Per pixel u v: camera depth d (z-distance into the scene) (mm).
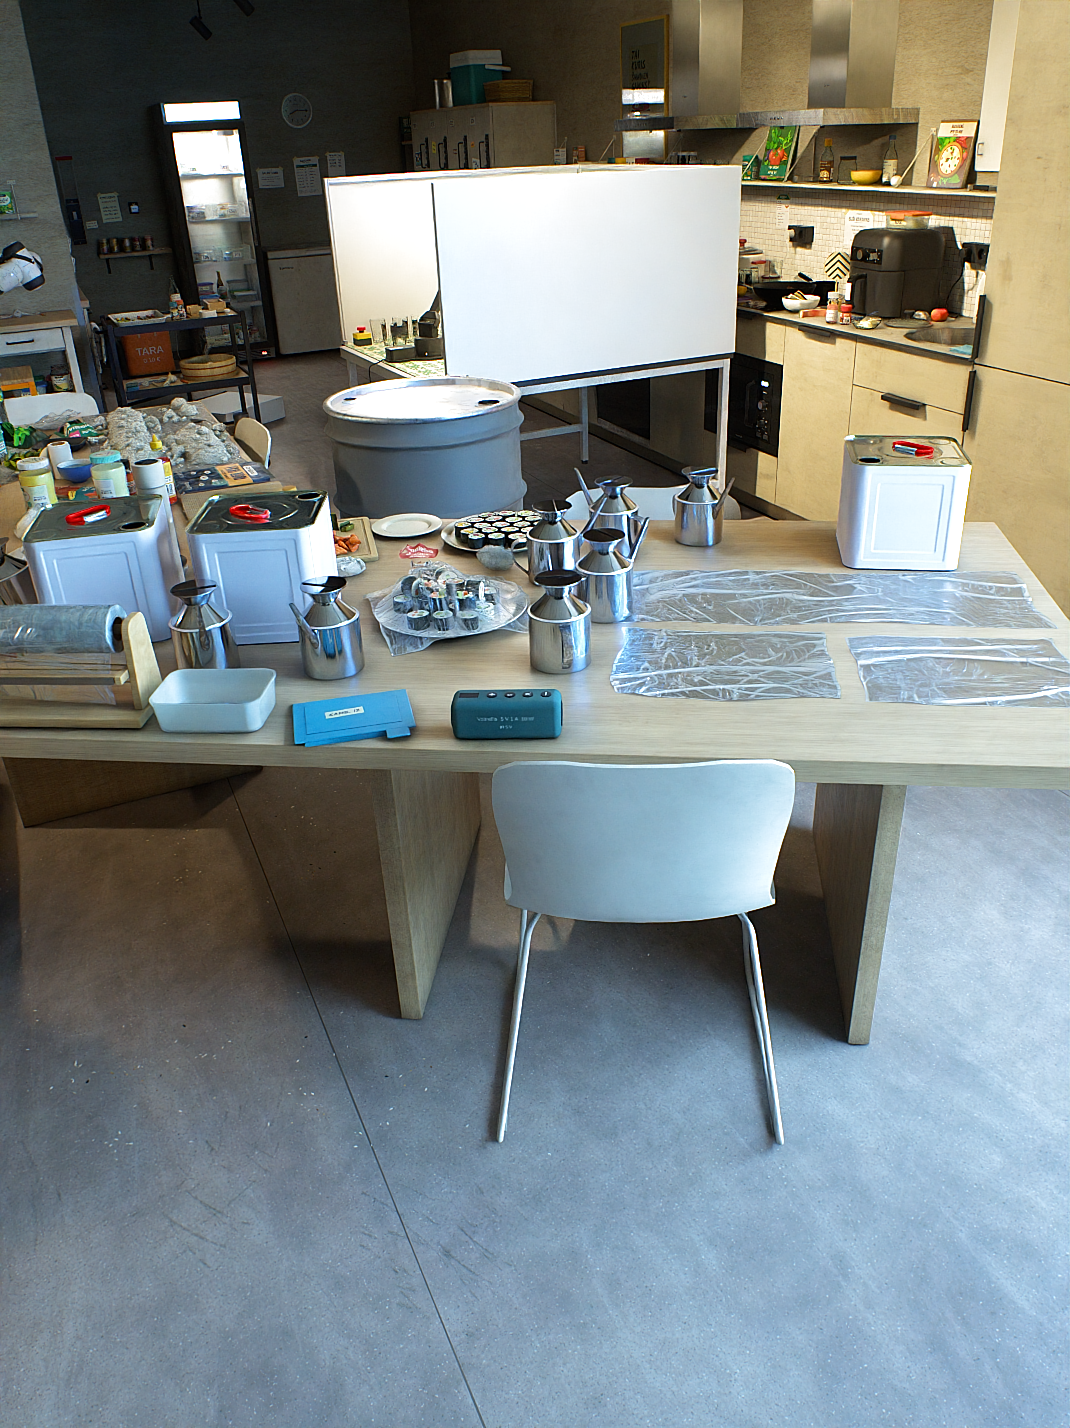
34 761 2846
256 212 8476
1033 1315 1621
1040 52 3067
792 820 2820
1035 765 1581
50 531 2010
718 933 2438
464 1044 2168
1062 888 2528
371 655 1999
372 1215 1826
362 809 2940
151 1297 1702
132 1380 1583
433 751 1689
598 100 6497
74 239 8579
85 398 4047
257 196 9015
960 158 4098
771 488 4792
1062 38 2992
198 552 1970
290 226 9221
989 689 1794
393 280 5046
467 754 1684
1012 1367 1552
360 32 8809
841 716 1732
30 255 4840
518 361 4100
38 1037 2219
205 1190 1879
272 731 1756
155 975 2378
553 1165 1904
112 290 8859
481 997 2285
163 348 8652
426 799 2226
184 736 1752
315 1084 2087
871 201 4634
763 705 1774
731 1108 2000
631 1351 1602
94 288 8798
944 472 2168
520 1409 1532
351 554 2451
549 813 1594
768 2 4929
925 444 2314
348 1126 1995
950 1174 1852
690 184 4117
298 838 2829
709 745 1667
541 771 1536
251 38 8506
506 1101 1898
